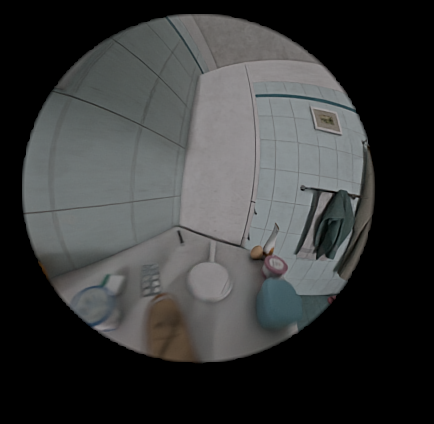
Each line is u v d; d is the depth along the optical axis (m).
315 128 0.353
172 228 0.417
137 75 0.147
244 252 0.273
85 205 0.129
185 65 0.286
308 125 0.392
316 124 0.338
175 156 0.393
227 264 0.222
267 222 0.602
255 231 0.645
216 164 0.381
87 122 0.102
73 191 0.105
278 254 0.535
